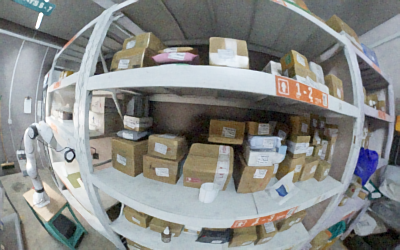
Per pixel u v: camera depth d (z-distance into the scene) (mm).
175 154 572
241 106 798
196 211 349
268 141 432
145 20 664
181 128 971
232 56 427
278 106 711
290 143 443
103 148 1229
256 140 455
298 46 448
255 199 360
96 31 473
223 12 508
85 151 462
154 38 569
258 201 338
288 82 233
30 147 313
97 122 788
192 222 312
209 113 913
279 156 379
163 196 442
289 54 325
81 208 787
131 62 523
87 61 469
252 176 432
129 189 449
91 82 444
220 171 443
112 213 833
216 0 414
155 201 399
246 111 832
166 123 1006
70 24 1096
